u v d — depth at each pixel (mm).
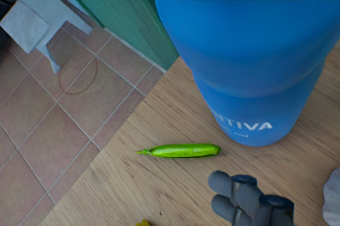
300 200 205
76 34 1575
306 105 224
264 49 76
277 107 128
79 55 1514
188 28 82
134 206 252
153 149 246
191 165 244
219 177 123
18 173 1414
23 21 1383
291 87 116
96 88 1397
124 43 1419
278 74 90
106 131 1293
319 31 73
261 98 120
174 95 272
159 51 981
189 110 261
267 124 153
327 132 212
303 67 91
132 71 1346
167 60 1020
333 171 186
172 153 232
